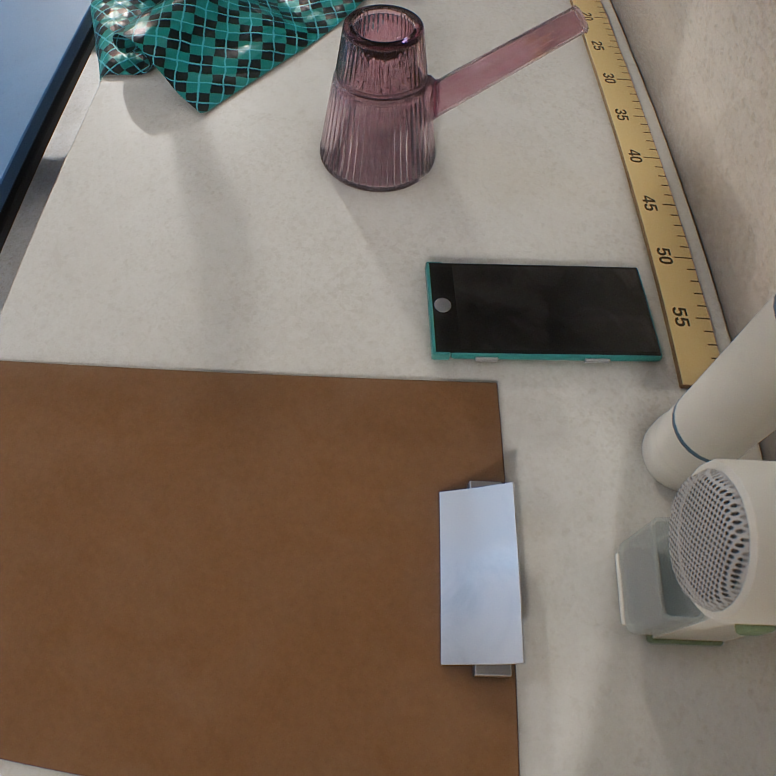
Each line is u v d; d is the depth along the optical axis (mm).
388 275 437
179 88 557
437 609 315
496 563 311
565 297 402
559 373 383
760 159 358
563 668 293
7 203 629
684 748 265
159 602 333
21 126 627
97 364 423
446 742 280
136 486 371
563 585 315
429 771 274
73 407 404
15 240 1218
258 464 371
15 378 420
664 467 326
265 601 328
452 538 331
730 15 389
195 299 444
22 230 1231
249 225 475
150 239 478
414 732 284
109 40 618
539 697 288
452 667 299
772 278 344
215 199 493
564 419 366
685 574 227
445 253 443
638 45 544
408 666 302
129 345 429
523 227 448
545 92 527
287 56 582
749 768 256
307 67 575
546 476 349
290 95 554
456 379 389
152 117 558
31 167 660
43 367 423
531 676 294
